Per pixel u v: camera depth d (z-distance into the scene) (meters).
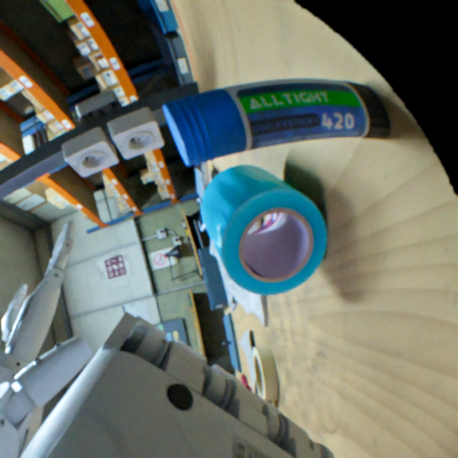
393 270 0.070
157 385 0.052
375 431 0.102
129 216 2.674
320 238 0.134
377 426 0.100
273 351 0.385
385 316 0.086
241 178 0.156
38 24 0.831
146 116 0.320
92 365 0.059
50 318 0.279
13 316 0.361
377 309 0.093
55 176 1.986
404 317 0.068
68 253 0.284
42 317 0.273
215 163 0.408
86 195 2.571
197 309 2.781
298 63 0.059
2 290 2.879
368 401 0.112
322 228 0.129
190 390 0.054
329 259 0.139
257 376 0.468
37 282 3.520
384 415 0.092
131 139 0.369
